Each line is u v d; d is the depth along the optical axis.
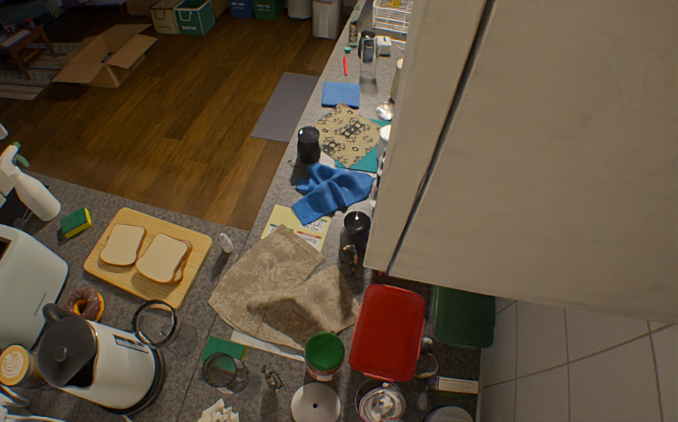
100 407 0.541
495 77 0.106
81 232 0.792
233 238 0.815
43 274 0.624
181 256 0.732
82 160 2.093
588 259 0.175
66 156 2.110
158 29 3.103
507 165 0.136
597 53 0.087
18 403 0.528
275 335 0.679
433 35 0.101
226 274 0.755
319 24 2.991
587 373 0.343
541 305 0.501
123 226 0.780
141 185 1.992
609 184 0.127
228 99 2.504
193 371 0.626
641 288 0.187
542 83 0.102
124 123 2.322
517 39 0.093
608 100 0.098
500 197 0.152
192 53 2.902
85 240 0.779
